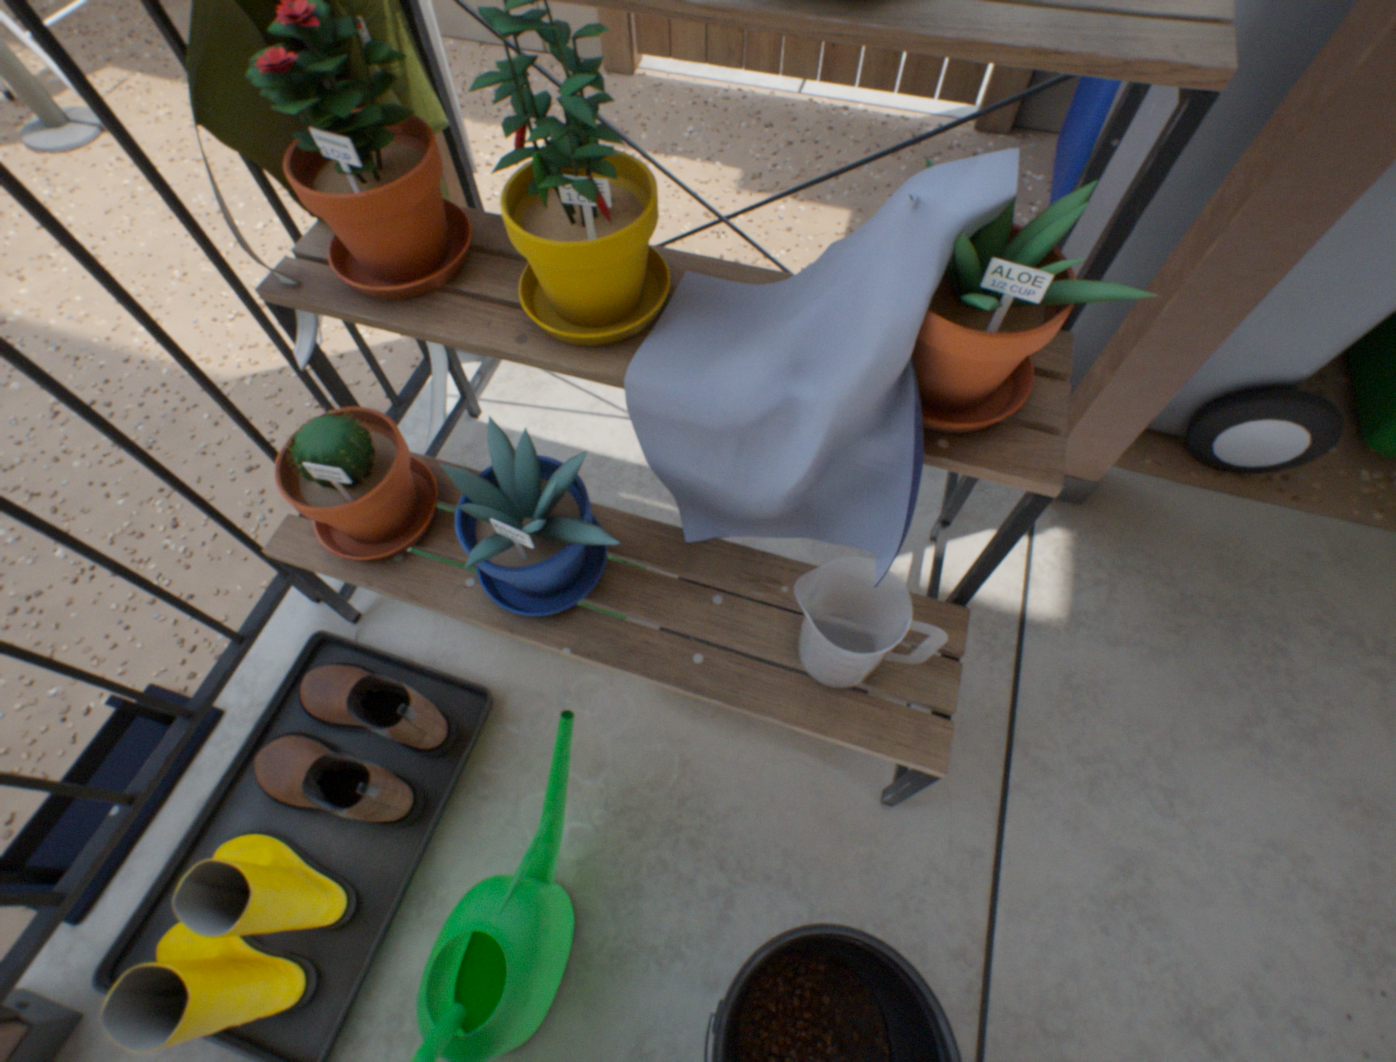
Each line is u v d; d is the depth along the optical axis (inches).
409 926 37.00
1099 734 41.04
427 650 44.72
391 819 37.63
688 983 35.43
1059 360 28.89
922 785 33.27
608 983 35.51
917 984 28.85
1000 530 29.93
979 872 37.60
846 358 25.07
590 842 38.84
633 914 37.02
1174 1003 34.64
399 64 37.62
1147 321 36.25
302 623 45.86
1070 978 35.18
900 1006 31.66
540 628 34.42
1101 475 45.85
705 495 33.62
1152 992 34.86
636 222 25.75
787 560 35.94
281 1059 33.94
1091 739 40.91
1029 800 39.34
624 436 52.82
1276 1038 33.98
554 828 35.19
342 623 45.79
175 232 66.18
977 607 45.24
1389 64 24.83
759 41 71.37
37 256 64.74
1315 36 29.53
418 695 37.56
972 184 22.75
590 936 36.57
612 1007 35.01
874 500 30.37
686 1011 34.85
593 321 29.74
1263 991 34.86
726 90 76.08
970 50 22.77
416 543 37.01
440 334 30.54
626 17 73.00
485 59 80.47
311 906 33.27
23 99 71.00
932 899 37.02
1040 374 28.98
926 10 23.39
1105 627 44.32
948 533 45.09
